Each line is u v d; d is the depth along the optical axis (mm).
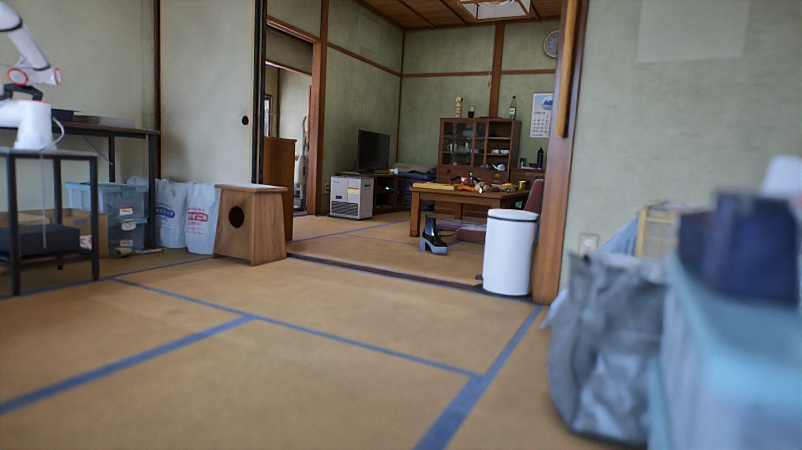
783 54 1804
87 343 1520
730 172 1911
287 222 3544
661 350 1093
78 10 2917
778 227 616
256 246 2708
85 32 2967
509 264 2346
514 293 2362
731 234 638
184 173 3383
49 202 2889
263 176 3261
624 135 2075
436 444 1085
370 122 6218
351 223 4770
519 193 4218
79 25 2931
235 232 2754
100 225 2631
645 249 1769
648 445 1063
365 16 5832
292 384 1330
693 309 561
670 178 2009
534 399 1329
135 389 1251
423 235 3498
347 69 5607
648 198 2053
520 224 2320
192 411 1162
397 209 6154
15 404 1144
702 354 457
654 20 1987
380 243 3708
